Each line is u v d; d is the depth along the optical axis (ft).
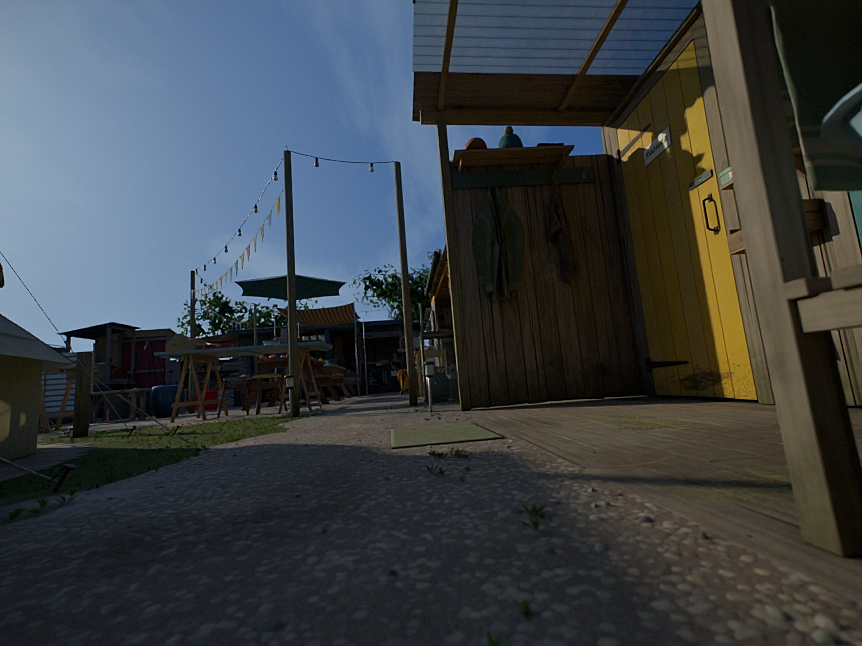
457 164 10.246
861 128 1.564
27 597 1.691
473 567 1.603
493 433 5.186
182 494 3.263
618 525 1.923
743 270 6.679
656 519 1.967
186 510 2.778
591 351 9.861
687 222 7.856
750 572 1.433
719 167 7.033
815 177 2.024
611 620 1.211
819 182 2.018
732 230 6.532
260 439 6.795
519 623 1.226
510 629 1.201
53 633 1.401
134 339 34.735
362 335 41.136
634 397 9.660
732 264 6.903
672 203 8.239
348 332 49.335
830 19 2.185
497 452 3.972
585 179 10.433
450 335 15.931
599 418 6.136
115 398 23.979
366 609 1.365
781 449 3.286
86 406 11.218
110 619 1.453
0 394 6.385
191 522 2.496
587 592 1.369
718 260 7.175
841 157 2.052
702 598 1.295
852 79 2.157
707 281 7.451
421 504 2.472
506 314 9.866
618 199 10.301
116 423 18.125
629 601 1.302
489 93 10.223
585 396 9.699
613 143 10.230
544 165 10.487
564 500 2.347
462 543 1.842
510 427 5.838
